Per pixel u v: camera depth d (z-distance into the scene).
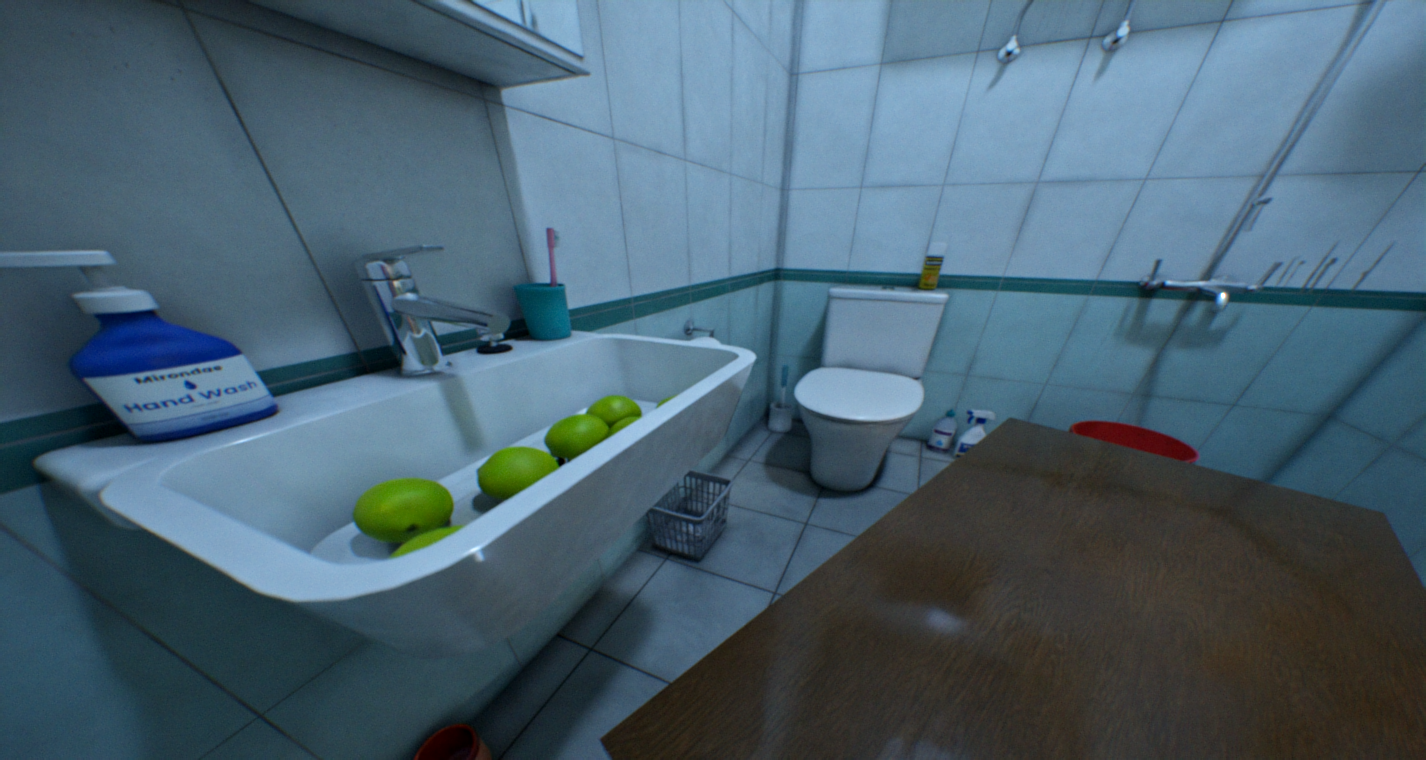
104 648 0.348
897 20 1.184
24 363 0.286
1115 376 1.421
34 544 0.306
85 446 0.304
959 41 1.159
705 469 1.488
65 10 0.270
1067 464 0.912
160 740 0.391
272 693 0.463
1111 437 1.451
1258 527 0.718
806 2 1.237
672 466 0.431
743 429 1.777
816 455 1.411
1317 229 1.088
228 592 0.410
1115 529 0.710
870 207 1.440
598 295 0.781
